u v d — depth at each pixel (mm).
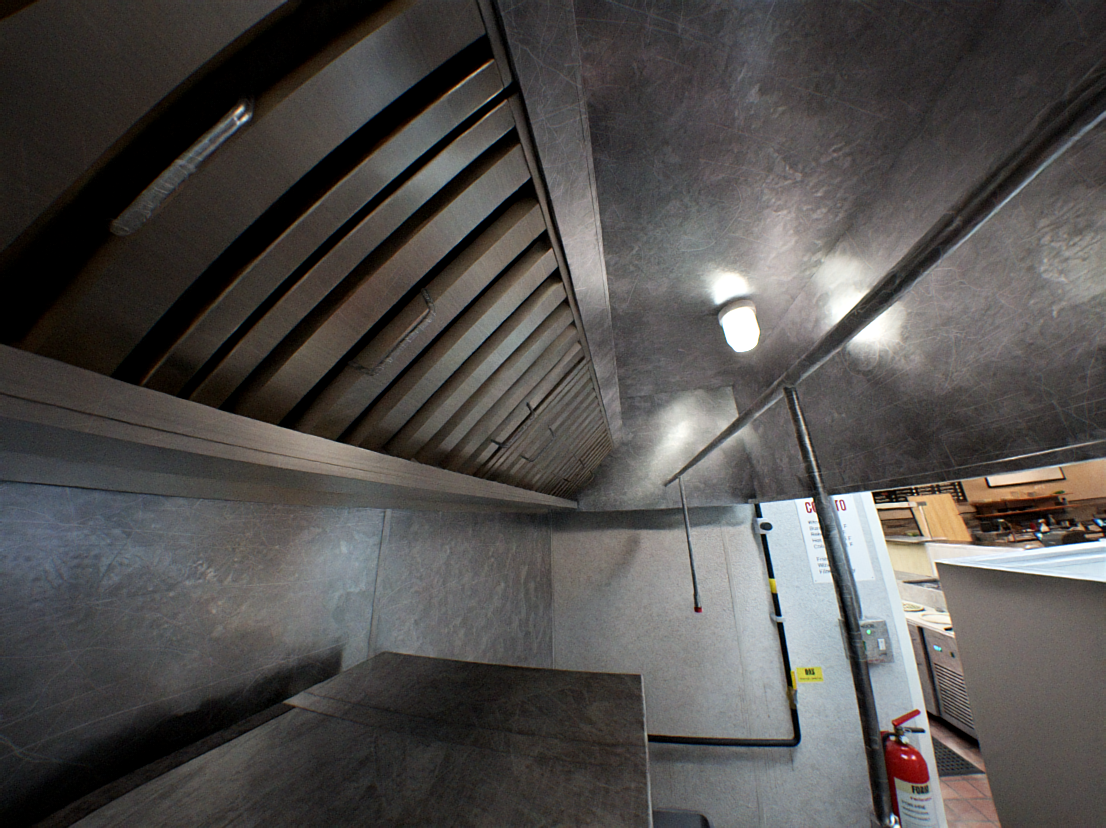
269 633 314
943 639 1969
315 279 205
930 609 2378
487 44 191
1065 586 313
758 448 1236
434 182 223
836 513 1298
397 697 305
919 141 435
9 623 152
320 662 366
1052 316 305
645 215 612
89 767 170
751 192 562
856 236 610
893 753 928
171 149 136
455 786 194
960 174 384
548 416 670
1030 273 322
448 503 671
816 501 261
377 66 159
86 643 181
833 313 717
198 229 147
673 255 713
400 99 182
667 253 707
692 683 1244
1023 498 6051
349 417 299
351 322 244
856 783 997
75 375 116
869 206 563
